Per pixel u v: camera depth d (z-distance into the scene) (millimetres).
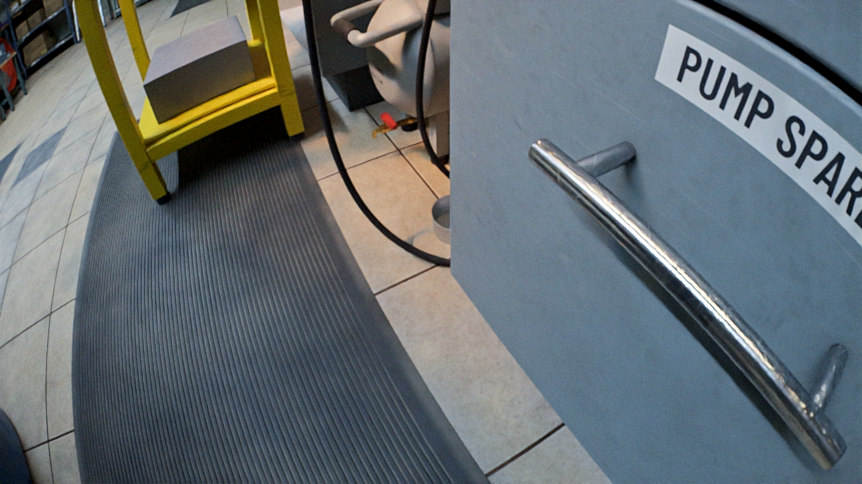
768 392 91
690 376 180
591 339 254
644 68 142
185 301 530
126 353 450
